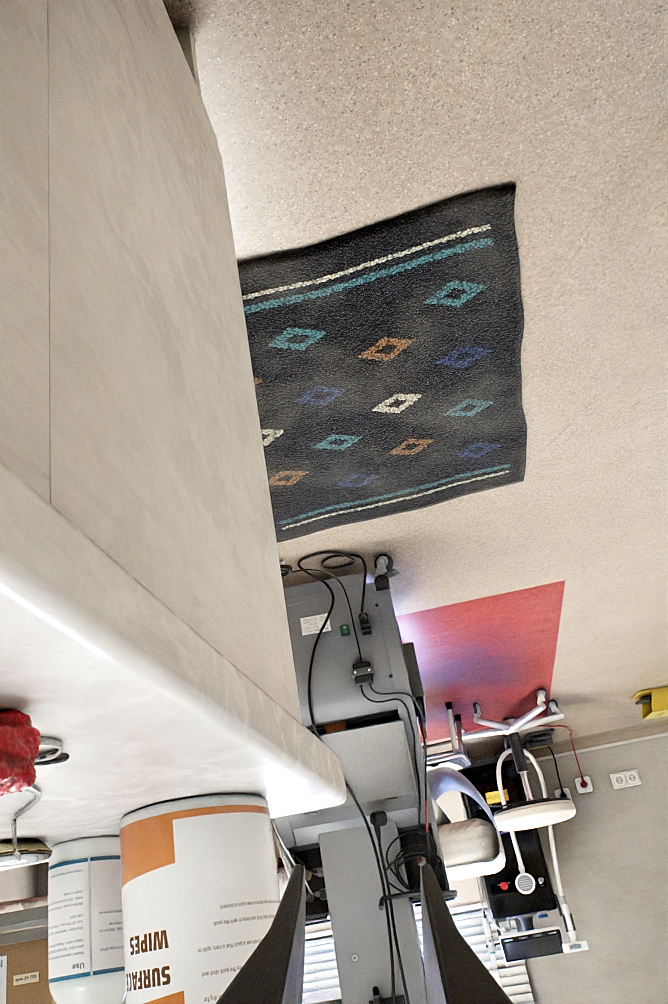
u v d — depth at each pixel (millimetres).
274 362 1449
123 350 433
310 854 2218
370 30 960
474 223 1233
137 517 395
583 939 4482
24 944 1999
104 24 556
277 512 1918
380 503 1958
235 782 508
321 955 4631
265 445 1669
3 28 375
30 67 397
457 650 3071
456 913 4658
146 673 313
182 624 357
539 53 1018
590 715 4428
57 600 252
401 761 2055
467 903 4489
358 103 1040
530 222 1259
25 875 4938
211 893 497
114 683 314
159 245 560
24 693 309
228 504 578
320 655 2109
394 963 1980
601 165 1184
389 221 1209
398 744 2045
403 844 2196
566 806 3598
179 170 685
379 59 993
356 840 2111
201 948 482
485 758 4476
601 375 1645
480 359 1526
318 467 1778
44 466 310
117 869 594
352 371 1505
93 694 322
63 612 256
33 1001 1941
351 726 2134
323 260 1252
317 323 1378
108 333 416
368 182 1148
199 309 635
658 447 1940
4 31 375
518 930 4562
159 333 508
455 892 2050
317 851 2215
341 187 1149
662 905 4475
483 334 1464
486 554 2334
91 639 275
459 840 2772
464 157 1136
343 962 1994
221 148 1066
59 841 595
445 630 2852
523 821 3574
